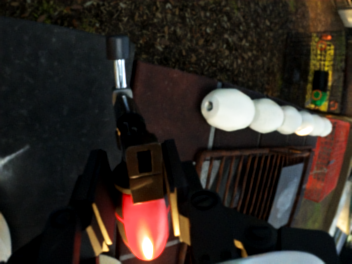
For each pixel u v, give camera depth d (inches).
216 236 2.33
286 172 30.25
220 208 2.72
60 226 2.62
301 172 34.99
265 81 59.21
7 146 10.02
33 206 11.37
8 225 10.49
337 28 103.45
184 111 17.30
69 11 26.68
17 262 2.12
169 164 3.61
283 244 2.38
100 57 12.34
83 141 12.73
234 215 2.84
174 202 3.21
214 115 16.06
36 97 10.58
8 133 9.96
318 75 56.39
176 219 3.38
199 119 18.46
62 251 2.20
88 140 12.91
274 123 20.18
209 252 2.14
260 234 2.41
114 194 4.47
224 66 47.59
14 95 9.83
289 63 67.21
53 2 25.01
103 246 3.39
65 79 11.37
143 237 4.53
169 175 3.37
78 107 12.16
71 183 12.68
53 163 11.80
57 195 12.23
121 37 5.12
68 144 12.19
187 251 30.32
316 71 57.00
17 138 10.31
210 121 16.81
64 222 2.69
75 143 12.44
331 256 2.07
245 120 16.94
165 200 4.60
